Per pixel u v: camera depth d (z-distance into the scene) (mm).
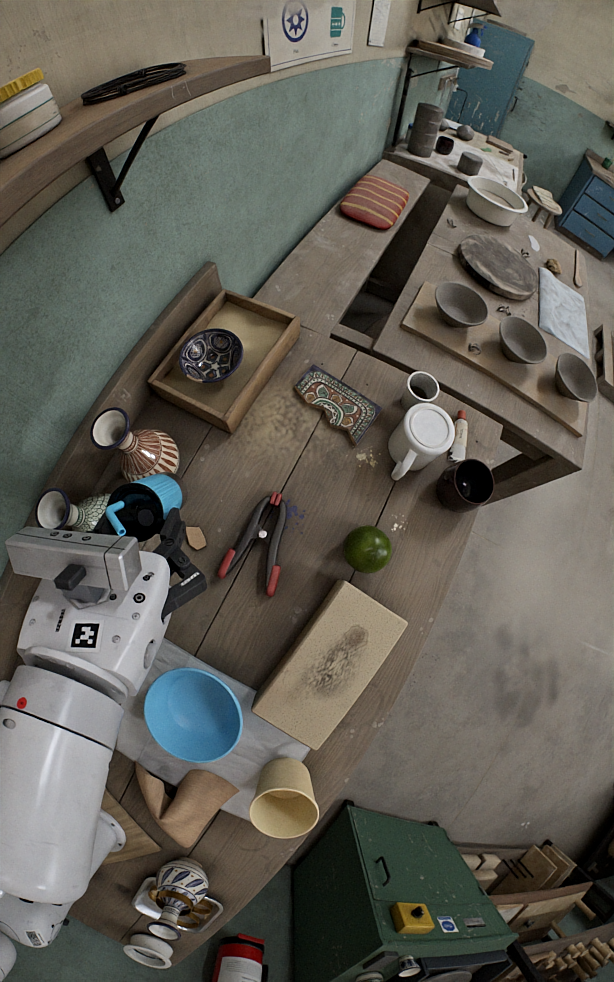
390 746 1153
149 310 474
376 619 428
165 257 435
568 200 1731
